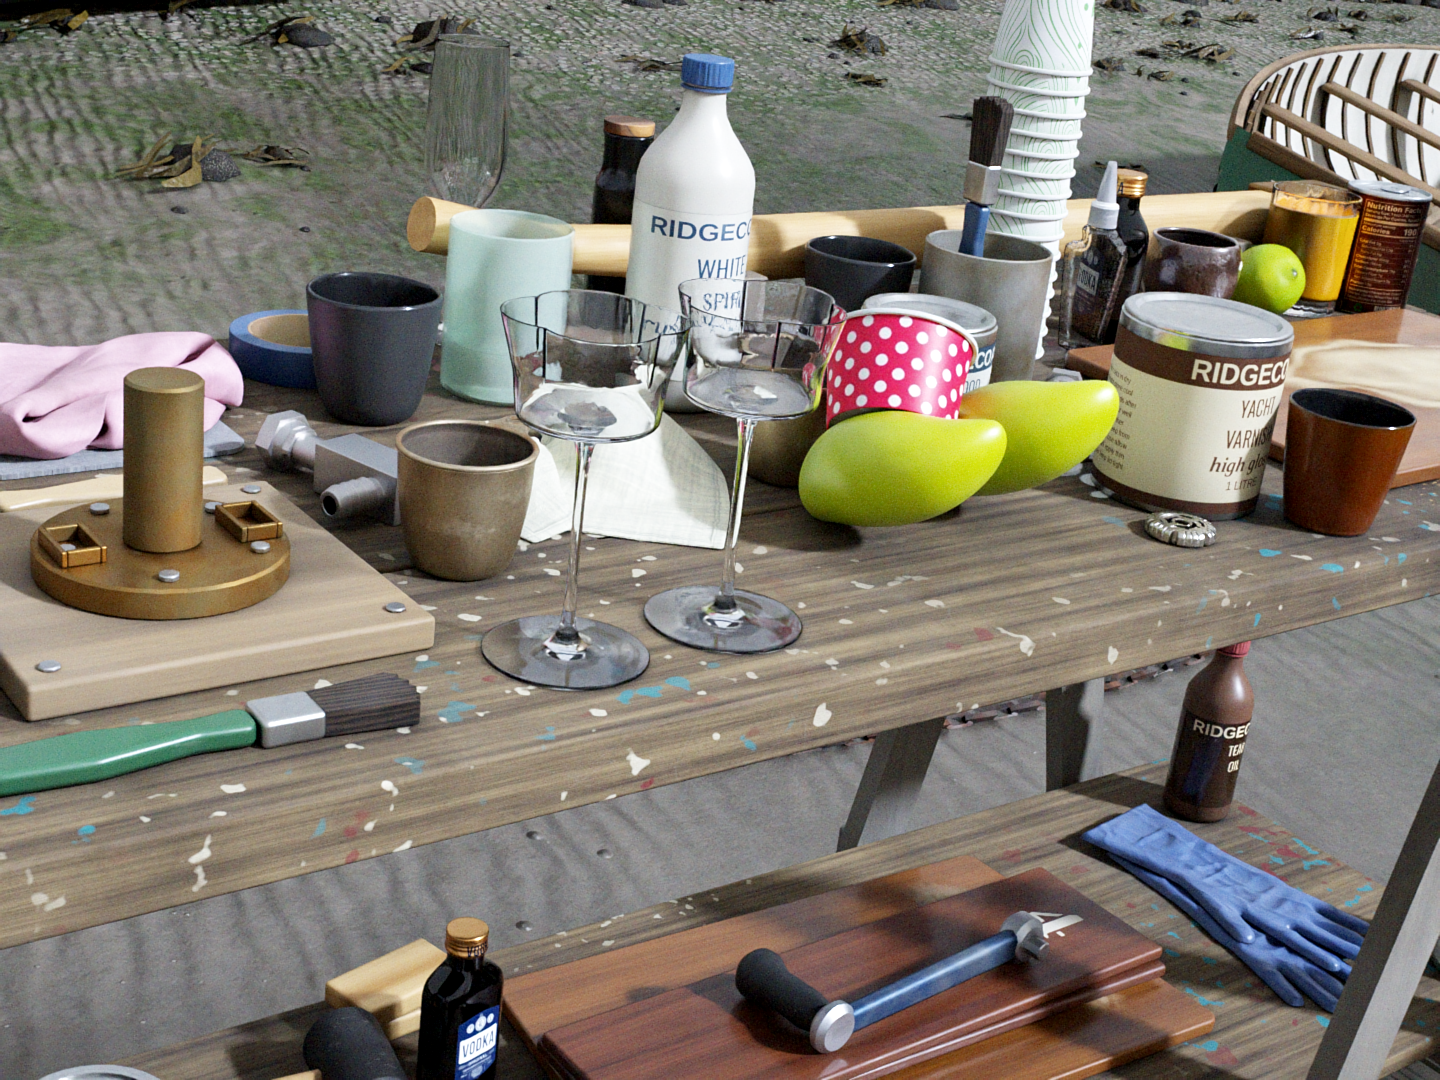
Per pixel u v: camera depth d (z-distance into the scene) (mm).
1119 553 1220
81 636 919
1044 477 1201
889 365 1166
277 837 839
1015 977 1660
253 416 1276
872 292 1503
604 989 1629
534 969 1669
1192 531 1244
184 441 959
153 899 814
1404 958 1536
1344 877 1966
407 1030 1564
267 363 1333
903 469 1125
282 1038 1546
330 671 954
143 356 1266
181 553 979
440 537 1051
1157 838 1965
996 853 1934
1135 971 1711
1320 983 1775
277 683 937
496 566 1071
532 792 914
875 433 1139
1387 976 1530
